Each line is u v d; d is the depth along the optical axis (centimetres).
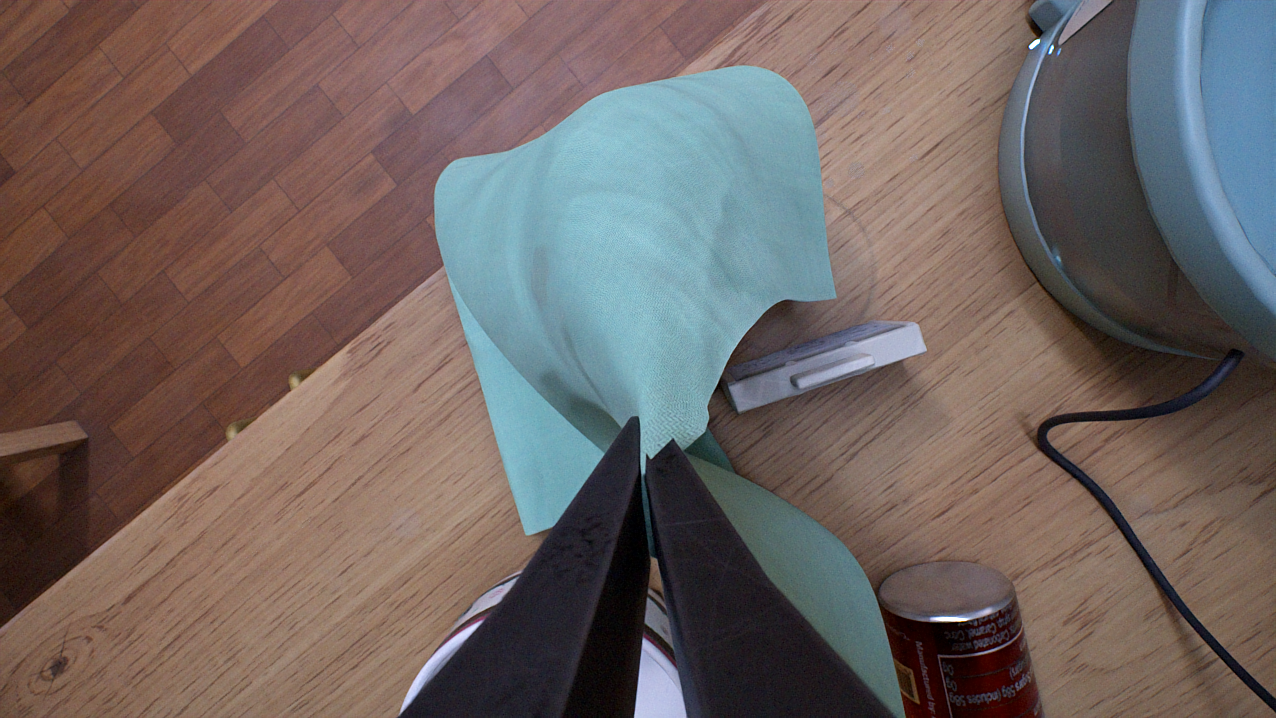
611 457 9.1
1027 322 29.2
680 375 10.3
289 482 30.7
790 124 21.0
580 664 6.1
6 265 113.1
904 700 27.1
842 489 29.9
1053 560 29.7
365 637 31.0
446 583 30.7
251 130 110.4
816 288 20.7
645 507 9.0
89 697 31.6
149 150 111.2
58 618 31.5
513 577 26.6
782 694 5.6
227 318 112.2
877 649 18.1
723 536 7.4
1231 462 29.2
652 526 9.5
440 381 30.2
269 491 30.8
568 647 6.2
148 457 113.9
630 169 14.6
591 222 13.6
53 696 31.7
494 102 108.8
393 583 30.8
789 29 28.9
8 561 115.7
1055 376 29.3
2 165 112.2
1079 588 29.7
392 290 111.0
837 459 29.8
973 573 28.1
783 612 6.4
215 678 31.3
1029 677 25.5
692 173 15.1
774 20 28.9
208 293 112.1
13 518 115.3
